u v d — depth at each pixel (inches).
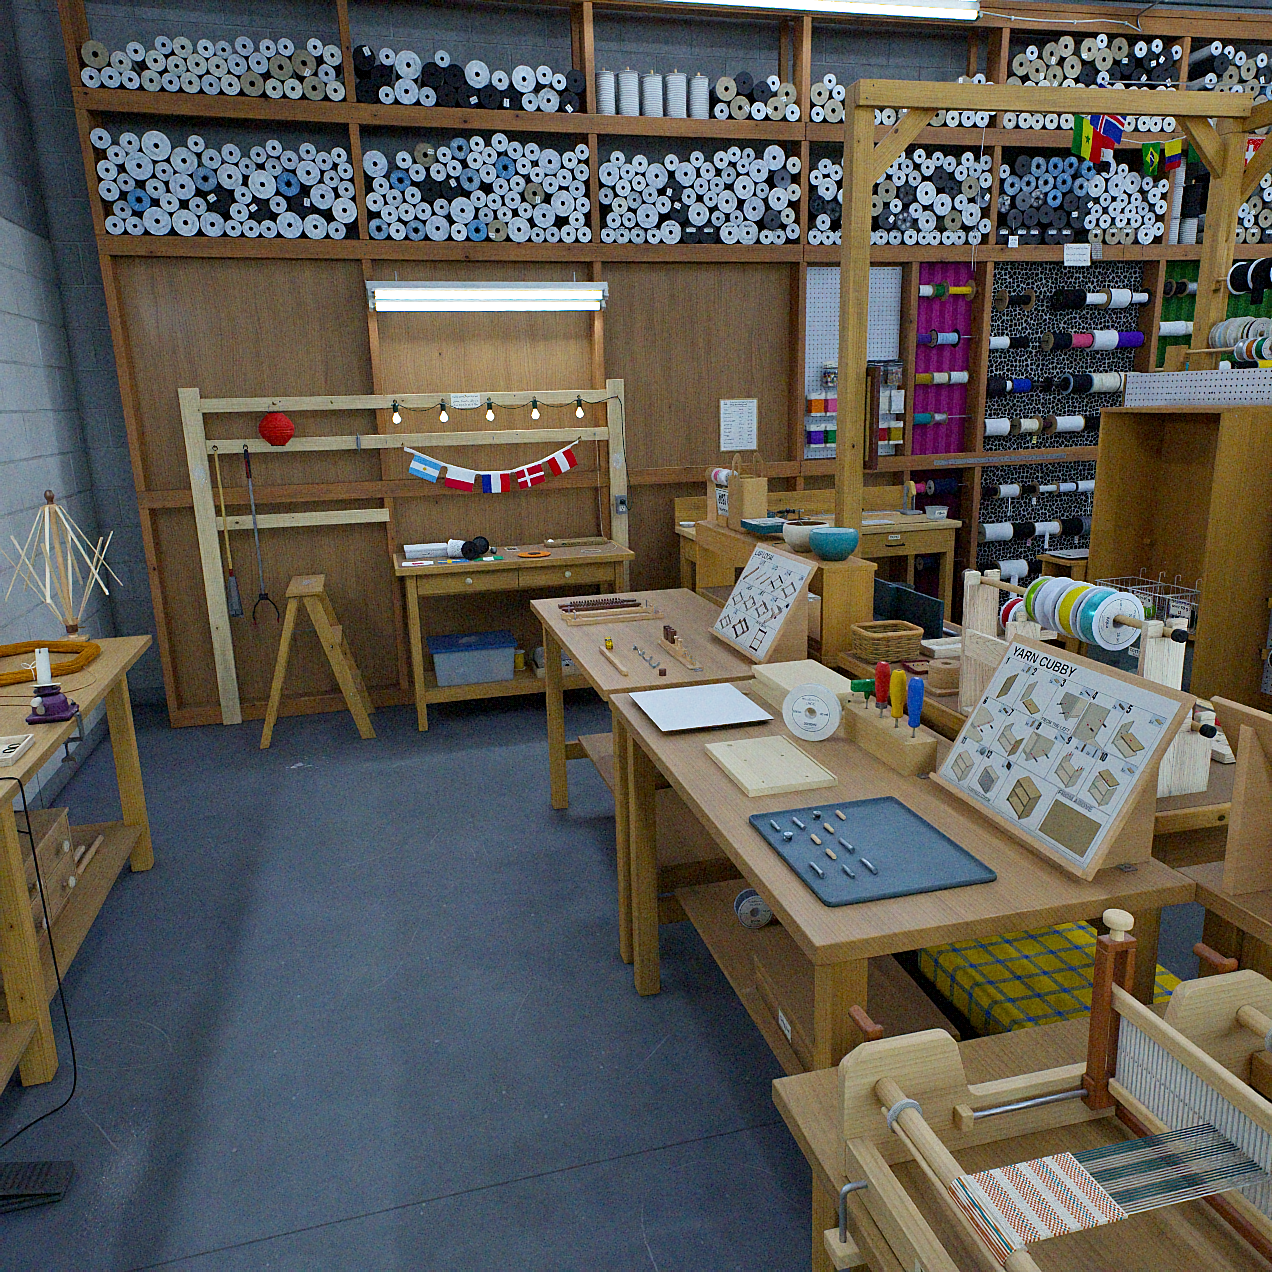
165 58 183.73
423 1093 95.50
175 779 177.54
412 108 191.74
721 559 160.32
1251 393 154.21
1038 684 72.28
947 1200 39.36
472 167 196.10
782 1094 51.48
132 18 194.13
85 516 202.87
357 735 197.86
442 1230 79.99
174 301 193.40
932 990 109.36
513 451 216.09
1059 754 67.74
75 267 200.51
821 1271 54.12
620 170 203.68
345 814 160.15
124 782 139.77
